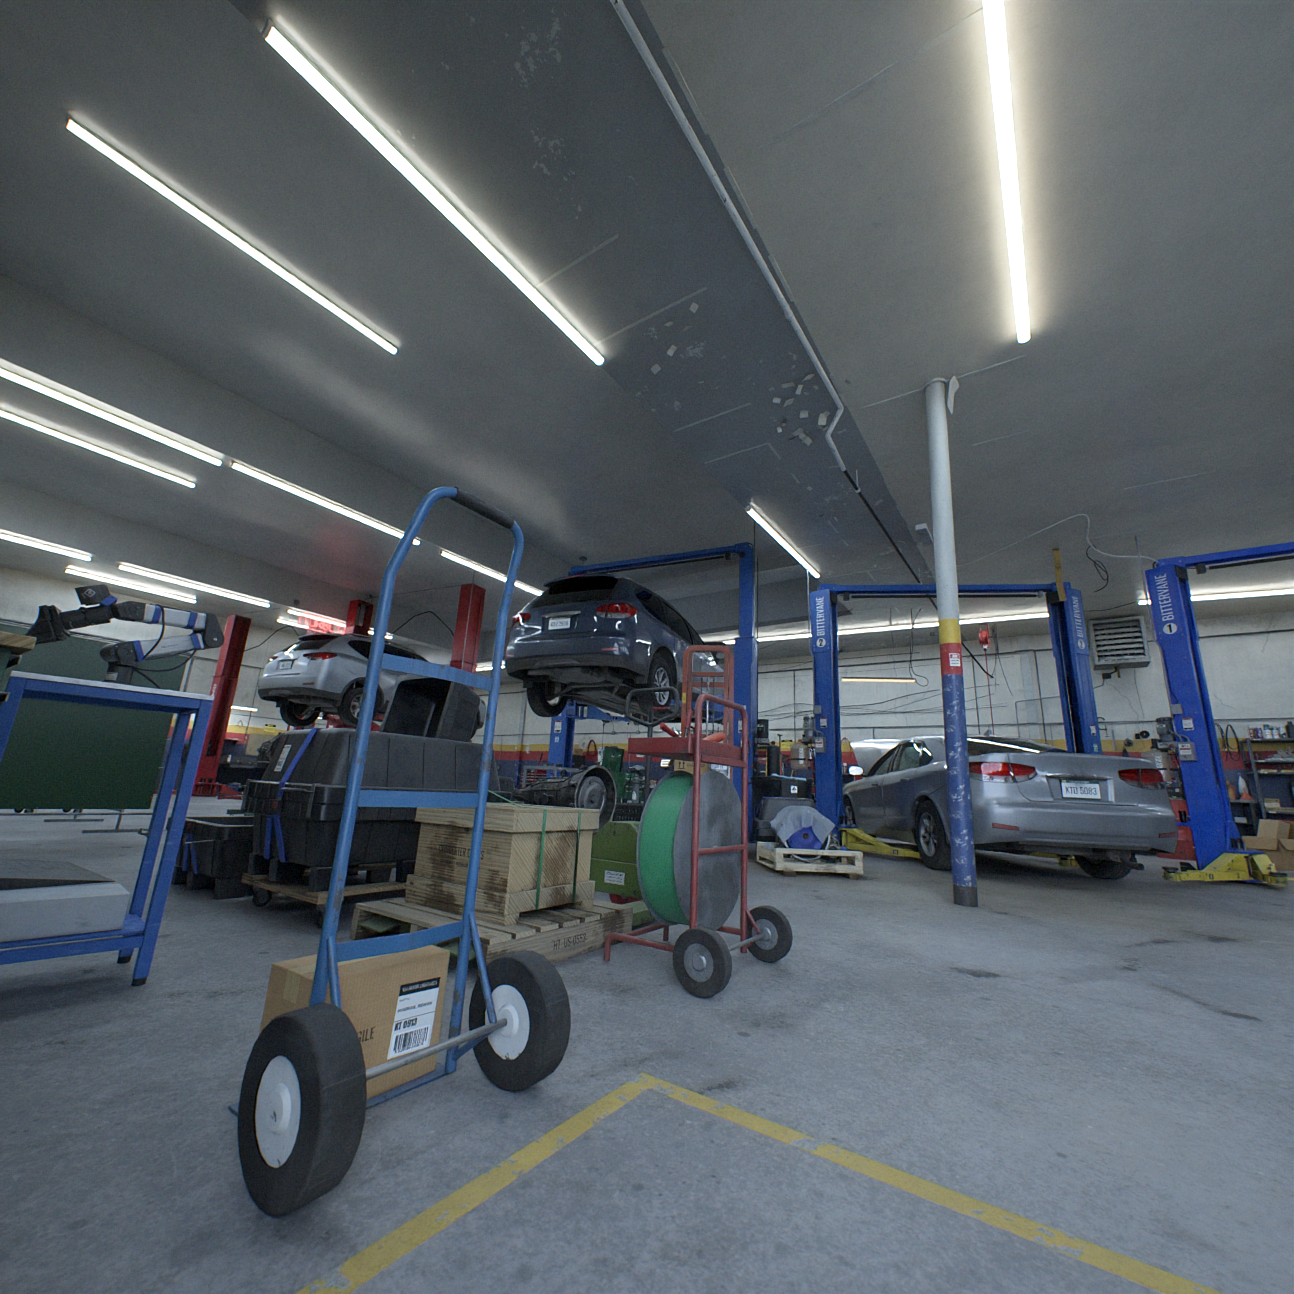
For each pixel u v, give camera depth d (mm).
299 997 1089
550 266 3778
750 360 4509
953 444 5436
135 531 10188
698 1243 813
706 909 2085
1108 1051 1536
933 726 11849
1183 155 2971
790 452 5684
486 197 3353
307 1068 844
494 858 2146
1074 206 3246
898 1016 1715
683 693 7025
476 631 11699
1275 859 7665
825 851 4789
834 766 7419
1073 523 6817
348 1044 879
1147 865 7281
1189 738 6313
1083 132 2891
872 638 12010
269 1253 761
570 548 10437
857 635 11845
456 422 6940
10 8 3318
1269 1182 1012
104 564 12429
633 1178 943
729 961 1785
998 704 11288
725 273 3768
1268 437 5123
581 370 5976
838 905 3482
